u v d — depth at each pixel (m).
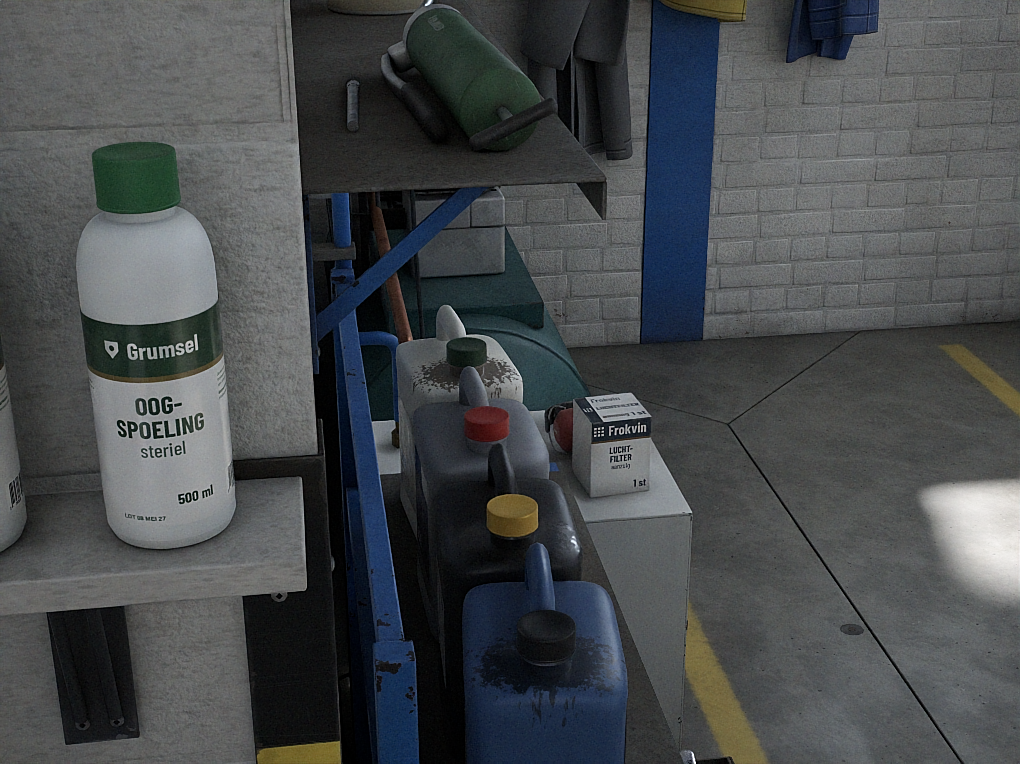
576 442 2.248
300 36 1.442
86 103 0.754
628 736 1.459
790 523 3.267
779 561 3.113
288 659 0.895
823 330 4.350
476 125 1.000
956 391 3.944
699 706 2.639
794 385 3.986
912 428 3.728
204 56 0.753
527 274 2.923
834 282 4.292
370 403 2.687
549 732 1.156
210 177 0.778
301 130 1.077
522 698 1.144
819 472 3.500
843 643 2.825
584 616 1.245
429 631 1.635
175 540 0.759
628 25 3.904
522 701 1.144
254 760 0.928
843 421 3.769
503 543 1.346
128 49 0.746
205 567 0.750
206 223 0.787
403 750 1.085
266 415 0.836
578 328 4.226
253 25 0.751
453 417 1.623
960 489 3.417
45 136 0.759
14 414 0.814
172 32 0.746
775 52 3.998
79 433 0.824
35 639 0.870
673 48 3.943
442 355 1.790
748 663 2.763
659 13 3.901
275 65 0.761
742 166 4.108
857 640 2.835
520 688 1.150
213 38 0.751
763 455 3.586
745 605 2.952
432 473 1.526
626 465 2.200
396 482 1.973
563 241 4.117
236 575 0.754
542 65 3.766
